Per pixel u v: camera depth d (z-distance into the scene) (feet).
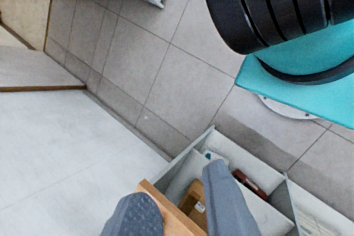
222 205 0.207
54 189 2.821
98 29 5.350
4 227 2.175
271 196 3.439
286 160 3.606
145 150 4.705
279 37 0.549
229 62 3.784
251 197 2.487
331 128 3.179
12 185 2.603
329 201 3.387
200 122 4.337
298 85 1.075
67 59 6.278
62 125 4.116
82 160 3.533
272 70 1.053
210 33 3.860
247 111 3.789
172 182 3.090
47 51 6.747
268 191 3.567
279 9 0.459
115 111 5.626
